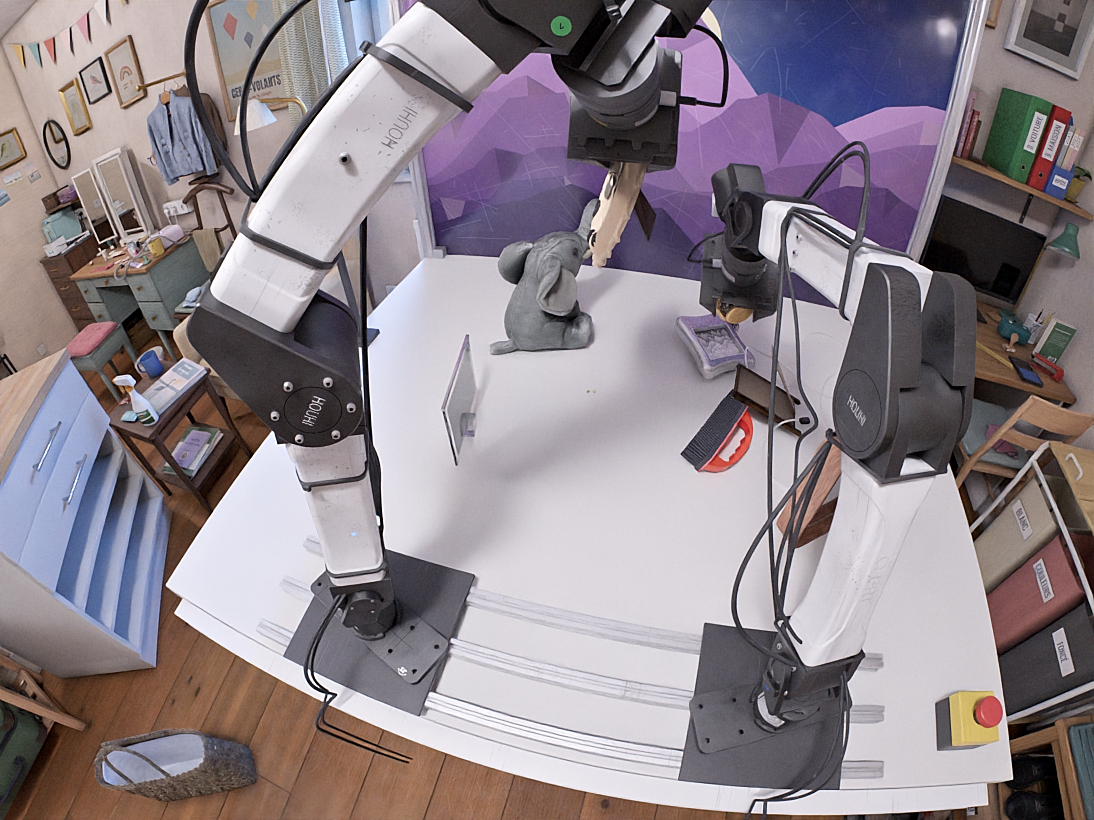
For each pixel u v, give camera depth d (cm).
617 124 28.3
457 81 18.5
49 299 245.1
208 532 66.5
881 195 82.2
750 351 93.5
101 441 128.1
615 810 101.5
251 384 24.1
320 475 33.0
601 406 83.6
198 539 65.5
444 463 76.0
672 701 46.8
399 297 113.7
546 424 81.1
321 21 122.5
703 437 70.8
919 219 80.8
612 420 81.1
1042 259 118.5
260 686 126.2
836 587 31.6
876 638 49.9
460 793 106.5
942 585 53.1
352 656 51.1
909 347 22.8
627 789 41.7
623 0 18.2
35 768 85.8
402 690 48.4
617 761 44.0
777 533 63.5
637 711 48.1
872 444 25.1
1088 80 70.2
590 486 71.7
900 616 51.3
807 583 57.4
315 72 140.6
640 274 116.7
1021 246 111.0
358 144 19.7
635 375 89.1
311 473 32.5
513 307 90.0
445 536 66.4
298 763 109.3
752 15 66.0
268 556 63.8
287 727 117.3
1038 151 84.7
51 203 213.7
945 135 64.5
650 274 116.7
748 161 89.1
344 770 109.4
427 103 19.2
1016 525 104.0
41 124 184.5
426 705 47.7
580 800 104.4
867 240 29.0
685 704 46.4
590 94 21.4
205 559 62.9
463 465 75.5
